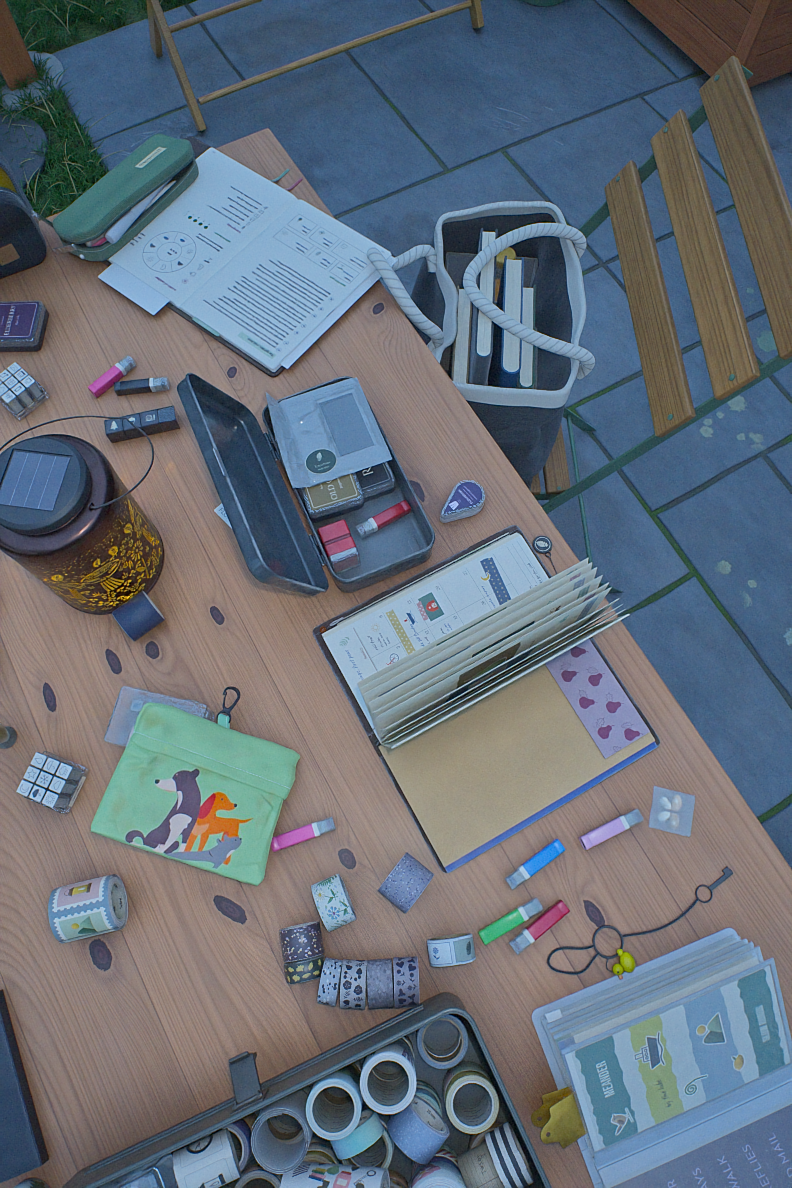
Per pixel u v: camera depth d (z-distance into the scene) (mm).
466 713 684
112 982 612
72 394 808
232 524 613
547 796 658
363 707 683
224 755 632
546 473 1103
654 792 666
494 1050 595
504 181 1905
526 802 657
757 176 822
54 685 698
